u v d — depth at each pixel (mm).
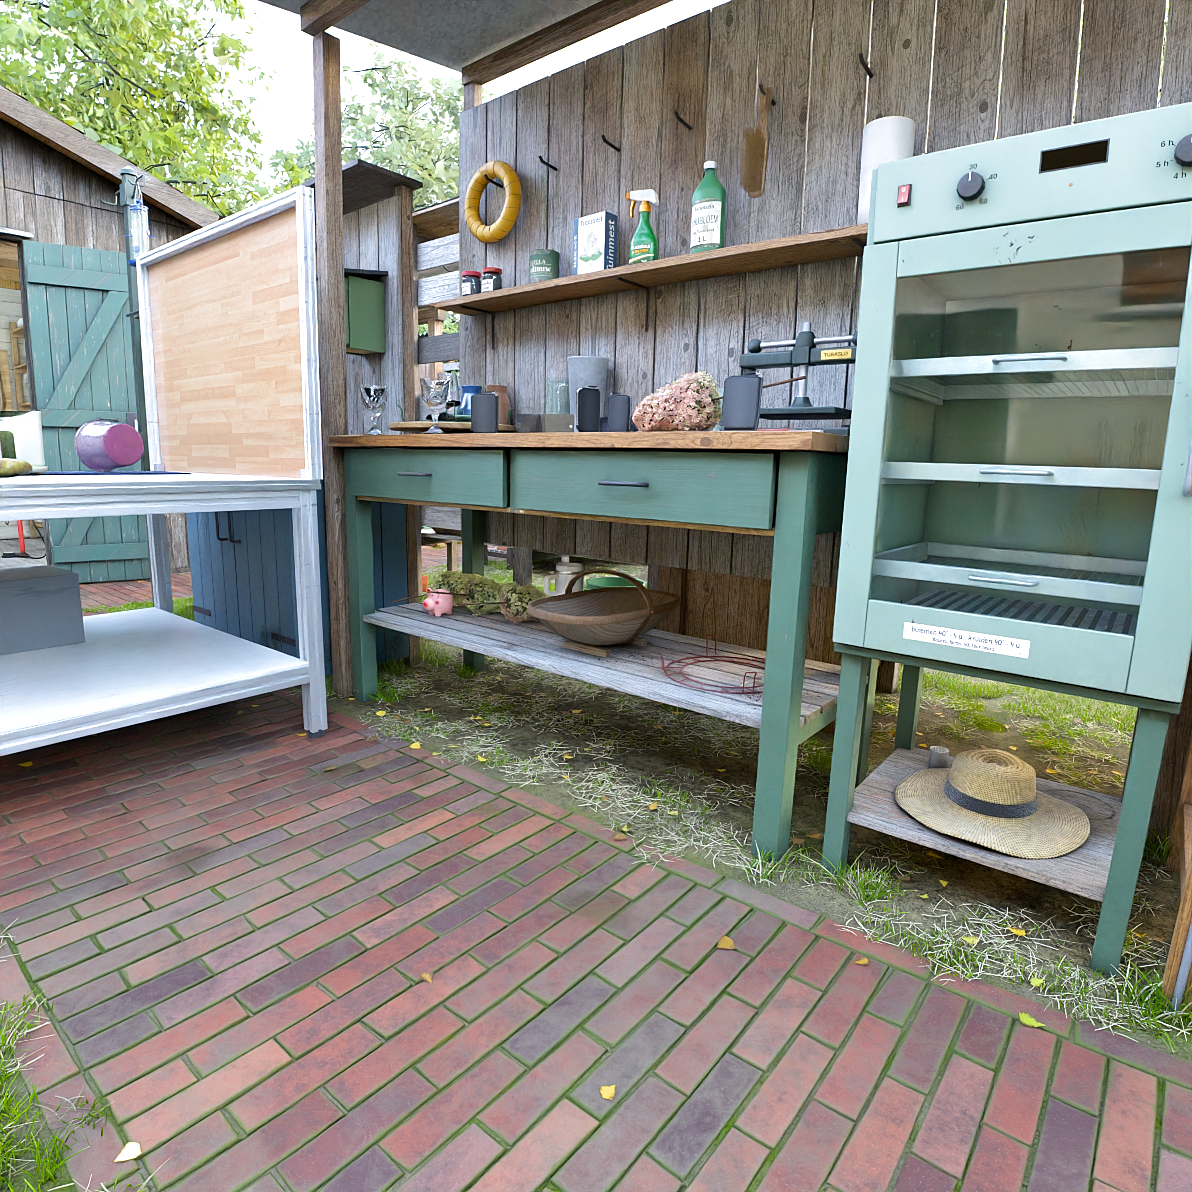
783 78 1805
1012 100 1500
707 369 2058
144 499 1645
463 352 2690
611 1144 852
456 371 10904
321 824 1605
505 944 1219
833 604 2170
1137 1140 853
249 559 2592
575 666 1835
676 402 1489
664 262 1908
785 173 1838
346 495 2314
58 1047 955
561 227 2322
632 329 2201
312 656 2049
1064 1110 899
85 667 1923
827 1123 885
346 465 2292
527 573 3491
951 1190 796
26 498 1462
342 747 2035
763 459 1371
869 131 1572
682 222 2045
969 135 1562
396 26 2240
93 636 2251
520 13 2220
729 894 1381
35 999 1038
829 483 1476
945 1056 996
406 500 2124
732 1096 925
